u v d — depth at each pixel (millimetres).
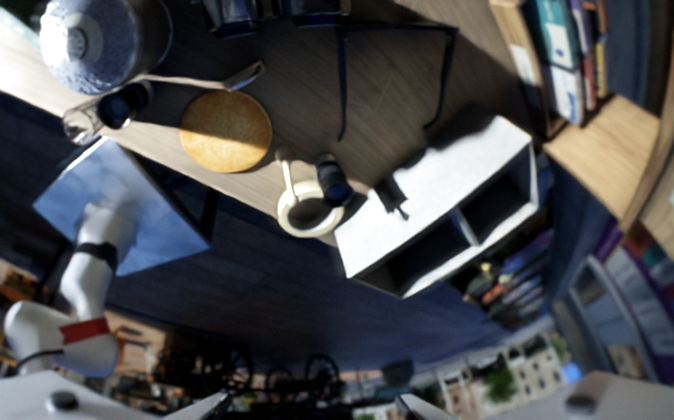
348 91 256
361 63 230
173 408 2546
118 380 5950
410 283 415
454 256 358
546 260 858
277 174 342
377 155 321
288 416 2943
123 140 286
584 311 1518
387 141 304
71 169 445
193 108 262
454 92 243
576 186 702
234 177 343
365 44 214
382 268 439
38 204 508
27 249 1344
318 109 273
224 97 255
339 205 290
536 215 578
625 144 113
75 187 482
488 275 858
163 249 662
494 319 1557
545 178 398
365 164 332
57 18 104
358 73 239
